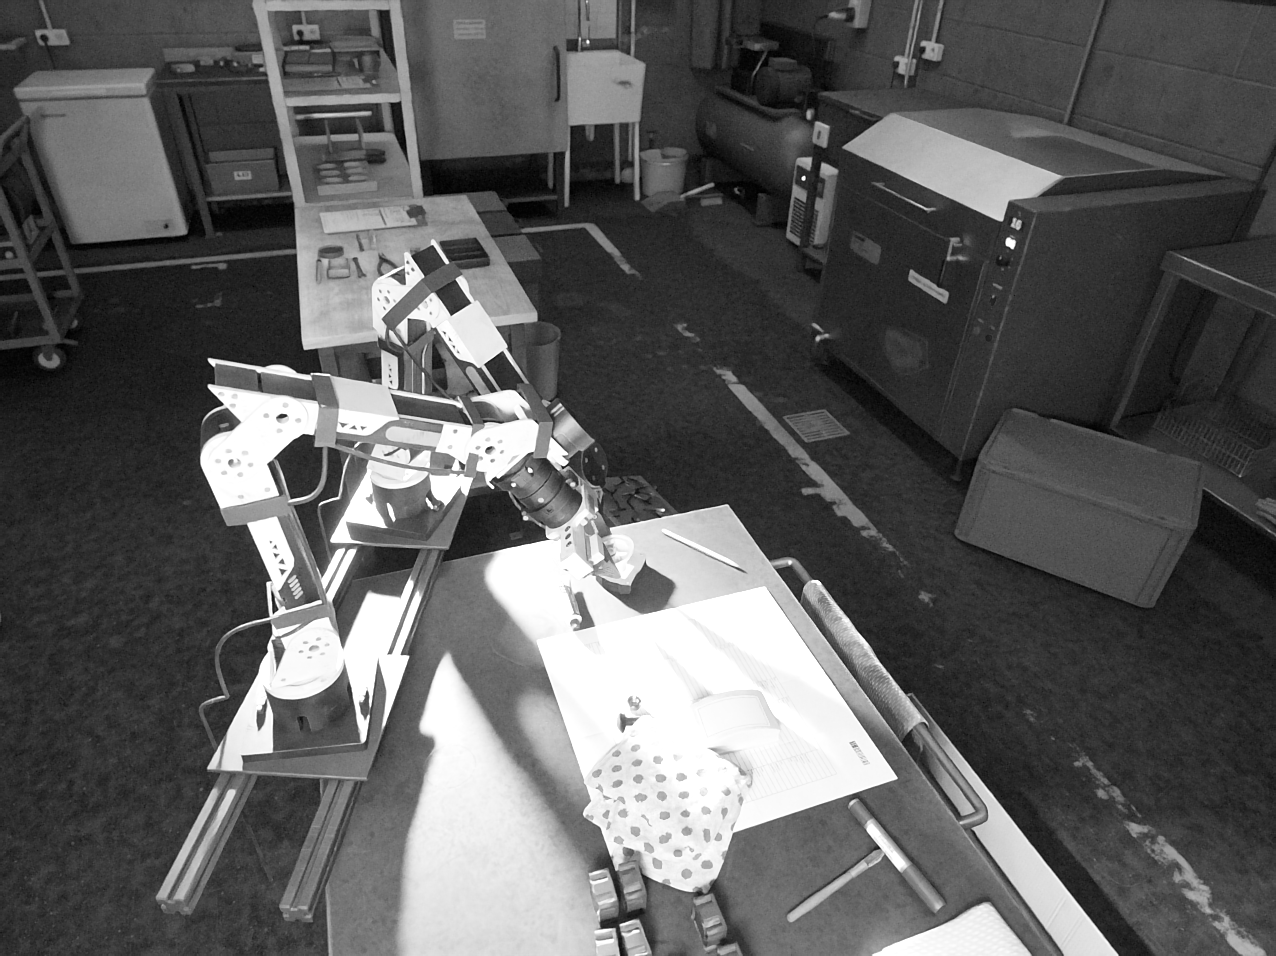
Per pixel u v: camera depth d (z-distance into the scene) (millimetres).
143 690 2137
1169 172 2650
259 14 2574
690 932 851
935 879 904
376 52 3360
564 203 5279
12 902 1688
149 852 1782
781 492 2918
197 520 2711
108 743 2004
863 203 3172
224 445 762
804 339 3935
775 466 3050
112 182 4510
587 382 3538
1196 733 2107
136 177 4535
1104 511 2412
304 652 929
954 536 2739
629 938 806
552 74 4766
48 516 2709
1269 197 2855
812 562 2614
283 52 3442
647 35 5606
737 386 3542
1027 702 2176
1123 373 2825
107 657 2225
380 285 1084
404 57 2772
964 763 1847
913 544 2699
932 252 2848
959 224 2701
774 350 3832
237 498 801
